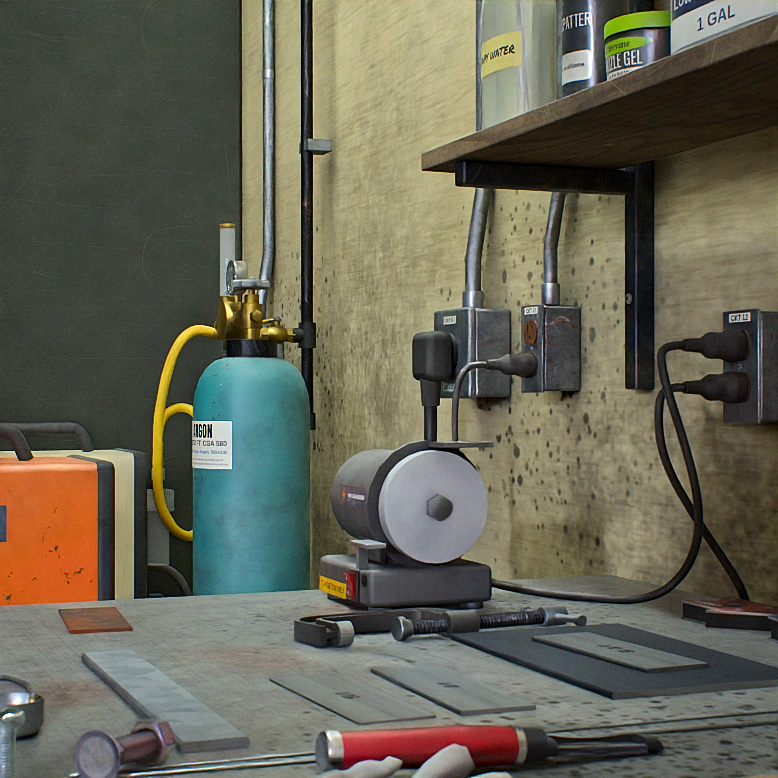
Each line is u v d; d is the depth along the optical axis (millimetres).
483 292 2030
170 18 3130
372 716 896
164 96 3124
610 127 1386
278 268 2949
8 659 1104
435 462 1330
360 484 1389
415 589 1333
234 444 2198
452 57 2165
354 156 2546
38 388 3026
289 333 2599
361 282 2514
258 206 3078
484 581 1357
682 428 1356
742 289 1499
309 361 2614
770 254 1456
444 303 2190
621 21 1339
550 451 1881
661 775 764
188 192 3141
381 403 2427
